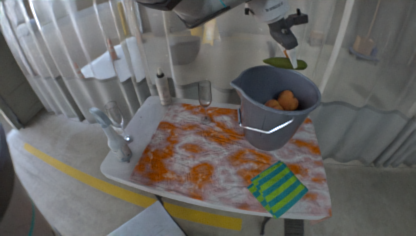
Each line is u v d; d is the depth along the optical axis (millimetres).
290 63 466
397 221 835
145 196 1246
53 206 1088
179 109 911
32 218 67
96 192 1242
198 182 600
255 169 630
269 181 579
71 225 996
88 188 1263
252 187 573
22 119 1848
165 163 663
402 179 1099
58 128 1832
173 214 1143
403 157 1048
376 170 1241
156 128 810
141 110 917
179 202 1215
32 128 1830
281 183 568
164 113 892
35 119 1979
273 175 596
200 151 706
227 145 724
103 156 1533
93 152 1566
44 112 2106
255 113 548
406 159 1121
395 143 991
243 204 530
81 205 1137
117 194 1245
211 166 650
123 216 1109
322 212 474
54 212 1049
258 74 701
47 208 1062
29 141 1645
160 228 505
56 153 1531
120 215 1113
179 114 881
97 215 1092
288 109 653
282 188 553
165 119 856
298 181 566
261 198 539
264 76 712
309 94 601
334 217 1014
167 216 539
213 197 555
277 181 576
